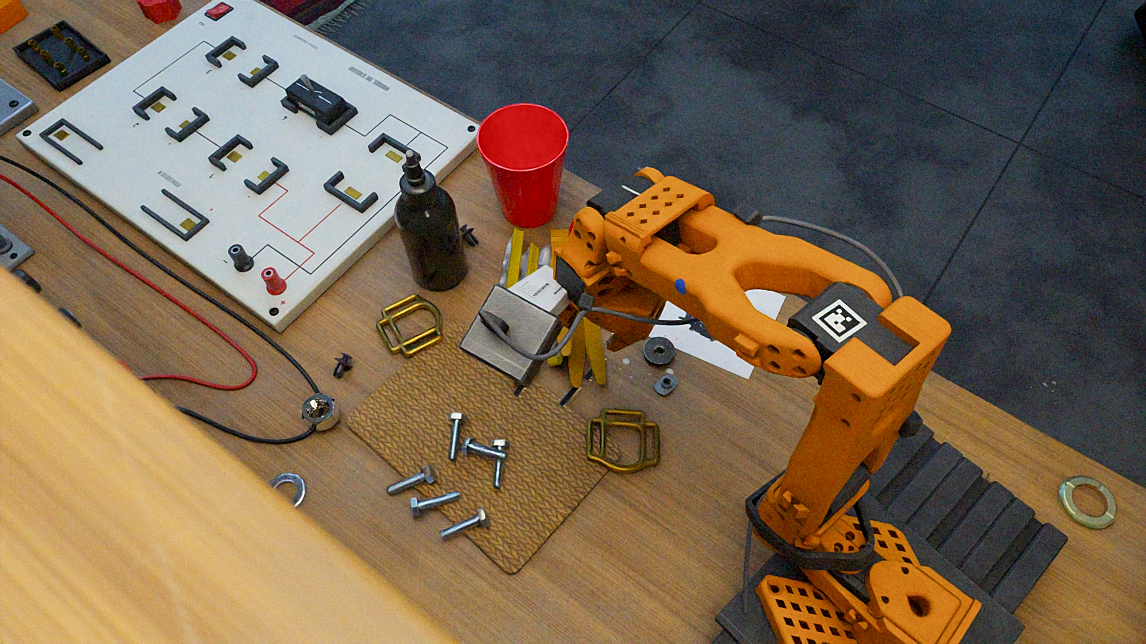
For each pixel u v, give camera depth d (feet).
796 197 6.169
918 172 6.285
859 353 1.013
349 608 0.211
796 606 1.598
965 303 5.657
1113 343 5.478
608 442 1.973
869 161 6.349
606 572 1.825
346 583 0.214
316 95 2.454
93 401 0.243
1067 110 6.612
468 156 2.482
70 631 0.208
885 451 1.302
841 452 1.102
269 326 2.172
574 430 1.990
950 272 5.794
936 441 1.862
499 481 1.901
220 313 2.195
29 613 0.211
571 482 1.921
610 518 1.889
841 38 7.094
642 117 6.624
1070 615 1.766
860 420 1.031
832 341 1.046
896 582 1.428
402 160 2.405
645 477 1.940
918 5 7.312
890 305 1.055
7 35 2.796
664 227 1.306
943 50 7.000
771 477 1.937
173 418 0.240
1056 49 6.991
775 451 1.971
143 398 0.243
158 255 2.299
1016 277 5.766
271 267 2.124
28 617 0.210
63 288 2.244
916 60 6.939
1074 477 1.914
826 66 6.912
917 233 5.978
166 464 0.232
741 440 1.987
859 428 1.047
